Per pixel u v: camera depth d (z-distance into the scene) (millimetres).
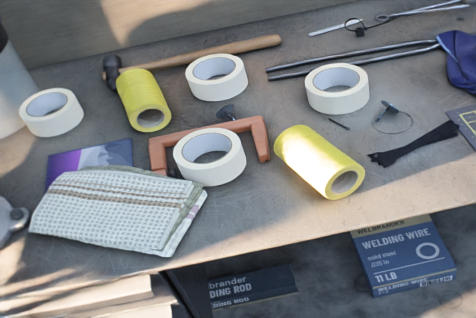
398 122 1104
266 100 1201
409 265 1593
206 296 1299
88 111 1252
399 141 1067
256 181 1040
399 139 1071
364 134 1092
